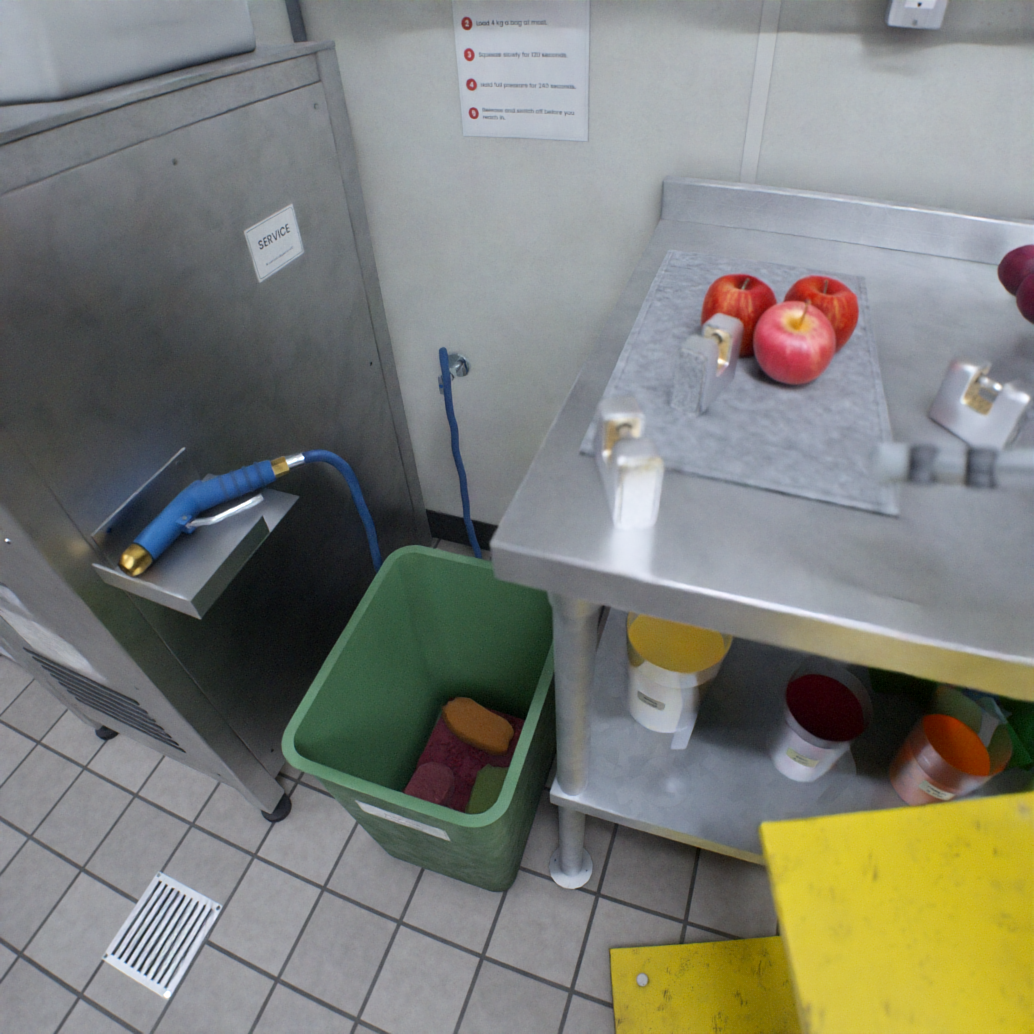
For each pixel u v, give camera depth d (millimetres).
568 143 920
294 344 947
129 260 642
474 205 1039
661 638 806
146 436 715
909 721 832
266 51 804
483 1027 898
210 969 958
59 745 1262
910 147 766
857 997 312
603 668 930
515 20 822
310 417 1026
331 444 1101
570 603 502
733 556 423
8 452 555
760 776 793
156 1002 921
